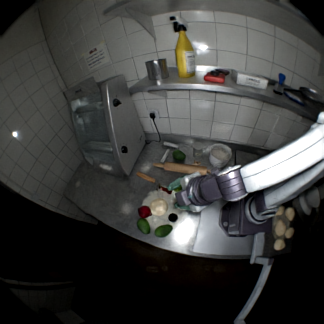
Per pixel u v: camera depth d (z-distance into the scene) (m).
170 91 0.611
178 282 0.827
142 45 0.403
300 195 0.437
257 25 0.130
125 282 0.860
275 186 0.183
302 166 0.063
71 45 0.369
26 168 0.493
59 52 0.396
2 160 0.265
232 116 0.603
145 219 0.574
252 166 0.116
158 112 0.764
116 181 0.806
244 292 0.477
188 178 0.245
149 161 0.868
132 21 0.279
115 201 0.709
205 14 0.194
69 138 0.905
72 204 0.981
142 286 0.822
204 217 0.553
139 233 0.564
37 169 0.600
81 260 1.035
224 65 0.386
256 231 0.284
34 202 0.545
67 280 0.627
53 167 0.764
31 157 0.538
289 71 0.213
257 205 0.239
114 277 0.903
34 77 0.364
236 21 0.168
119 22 0.280
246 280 0.601
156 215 0.619
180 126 0.813
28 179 0.510
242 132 0.661
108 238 1.287
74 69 0.554
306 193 0.388
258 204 0.236
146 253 1.129
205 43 0.327
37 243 1.080
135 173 0.823
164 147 0.930
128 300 0.657
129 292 0.753
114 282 0.849
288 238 0.302
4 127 0.252
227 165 0.733
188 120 0.748
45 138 0.652
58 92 0.651
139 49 0.425
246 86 0.291
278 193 0.168
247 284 0.551
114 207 0.683
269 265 0.138
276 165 0.090
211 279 0.772
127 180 0.797
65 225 1.422
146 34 0.345
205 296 0.616
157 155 0.891
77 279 0.784
